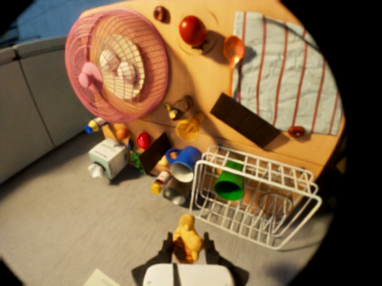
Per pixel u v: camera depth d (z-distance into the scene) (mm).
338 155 462
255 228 513
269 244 490
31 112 768
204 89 433
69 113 958
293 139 377
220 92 415
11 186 748
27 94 727
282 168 390
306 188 395
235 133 453
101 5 1171
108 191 711
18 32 1915
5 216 608
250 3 281
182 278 166
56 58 794
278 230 524
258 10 281
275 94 350
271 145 416
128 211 629
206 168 574
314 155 366
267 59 322
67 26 1453
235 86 387
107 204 658
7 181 776
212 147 516
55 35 1599
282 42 290
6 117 672
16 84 671
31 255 489
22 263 462
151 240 536
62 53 813
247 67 351
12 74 642
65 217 613
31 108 762
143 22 414
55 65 802
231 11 308
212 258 200
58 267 465
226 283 154
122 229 571
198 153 531
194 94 454
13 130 714
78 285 426
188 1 336
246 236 522
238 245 501
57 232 562
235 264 456
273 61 318
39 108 797
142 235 551
